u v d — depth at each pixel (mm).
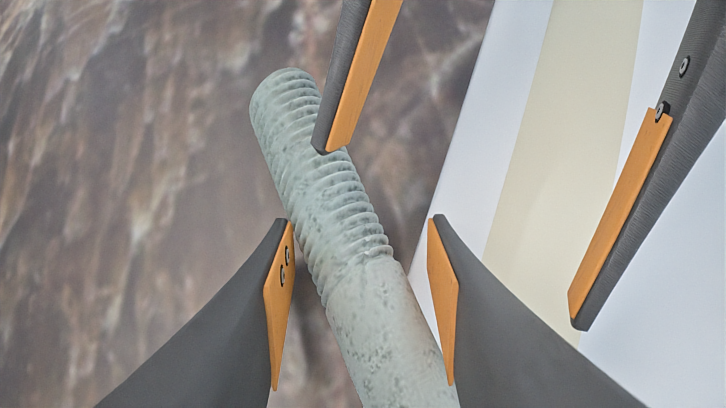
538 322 77
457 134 150
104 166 153
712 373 122
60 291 140
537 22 162
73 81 165
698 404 120
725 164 142
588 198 141
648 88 152
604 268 92
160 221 145
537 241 138
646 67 155
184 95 159
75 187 151
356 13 97
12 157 157
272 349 98
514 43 160
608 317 130
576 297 97
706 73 78
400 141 149
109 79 164
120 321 136
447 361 101
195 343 73
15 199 151
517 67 157
